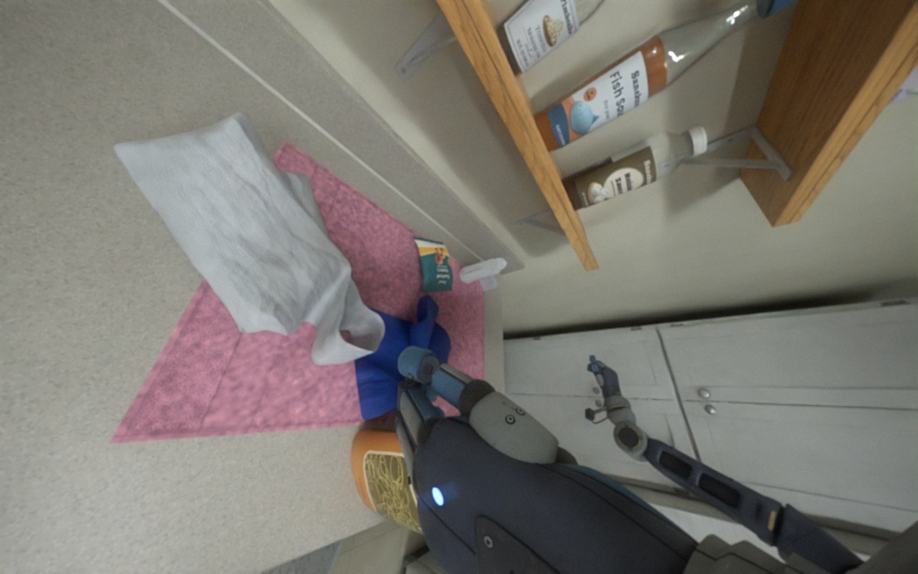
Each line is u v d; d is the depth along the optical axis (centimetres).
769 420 87.3
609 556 5.4
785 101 33.7
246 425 26.4
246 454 26.2
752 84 35.8
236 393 26.4
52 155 20.9
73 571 17.7
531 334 182.1
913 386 73.9
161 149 23.8
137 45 26.7
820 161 31.8
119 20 26.0
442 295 59.5
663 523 5.9
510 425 8.5
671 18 30.0
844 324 85.0
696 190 53.8
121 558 19.3
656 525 5.9
